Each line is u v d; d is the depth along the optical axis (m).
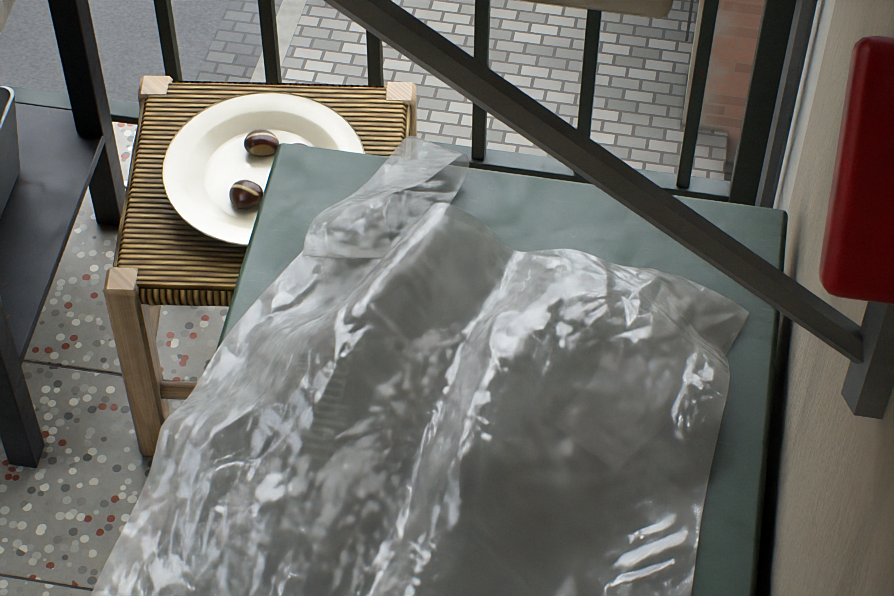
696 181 2.041
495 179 1.407
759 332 1.325
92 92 1.957
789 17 1.803
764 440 1.272
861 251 0.319
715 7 1.824
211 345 2.034
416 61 0.693
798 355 1.261
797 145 1.543
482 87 0.698
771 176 1.642
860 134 0.316
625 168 0.728
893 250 0.318
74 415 1.980
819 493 1.013
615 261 1.362
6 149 1.905
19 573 1.868
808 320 0.770
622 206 1.393
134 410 1.879
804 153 1.456
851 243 0.319
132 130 2.217
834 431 0.983
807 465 1.098
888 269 0.318
